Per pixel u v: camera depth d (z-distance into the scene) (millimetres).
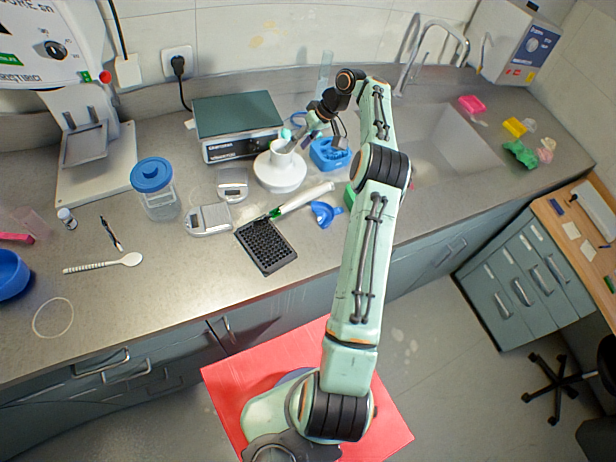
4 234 469
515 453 1315
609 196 1330
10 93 524
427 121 1244
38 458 865
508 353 1645
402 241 752
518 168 1076
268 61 846
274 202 720
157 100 739
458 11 977
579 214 1218
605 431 1240
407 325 1599
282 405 412
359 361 314
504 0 862
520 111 1378
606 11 1054
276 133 743
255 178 745
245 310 673
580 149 1381
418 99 1148
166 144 733
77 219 557
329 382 308
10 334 407
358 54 977
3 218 504
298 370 571
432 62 1161
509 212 1199
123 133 690
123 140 678
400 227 775
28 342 408
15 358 393
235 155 737
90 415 836
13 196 534
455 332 1643
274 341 633
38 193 555
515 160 1101
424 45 1064
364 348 320
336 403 306
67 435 909
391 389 1395
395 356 1491
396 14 895
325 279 757
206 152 686
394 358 1485
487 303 1557
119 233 574
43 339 417
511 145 1086
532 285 1279
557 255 1134
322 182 755
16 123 554
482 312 1606
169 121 779
